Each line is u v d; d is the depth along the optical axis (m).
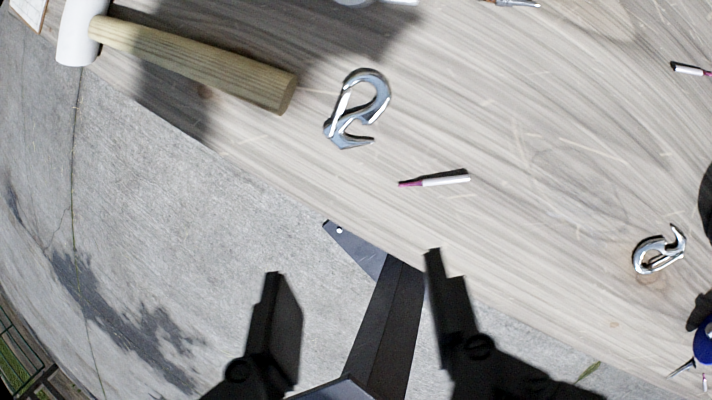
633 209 0.261
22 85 1.600
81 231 1.831
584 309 0.305
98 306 2.108
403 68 0.272
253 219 1.412
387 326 0.741
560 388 0.084
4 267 2.935
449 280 0.117
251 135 0.323
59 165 1.693
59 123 1.574
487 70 0.257
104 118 1.452
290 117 0.308
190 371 2.008
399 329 0.765
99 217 1.712
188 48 0.275
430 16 0.253
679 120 0.222
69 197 1.758
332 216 0.332
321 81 0.291
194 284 1.651
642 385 1.274
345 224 0.331
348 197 0.321
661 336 0.292
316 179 0.323
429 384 1.523
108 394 2.952
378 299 0.893
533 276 0.306
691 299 0.268
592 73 0.235
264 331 0.112
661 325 0.287
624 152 0.248
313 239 1.376
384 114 0.289
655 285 0.276
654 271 0.272
